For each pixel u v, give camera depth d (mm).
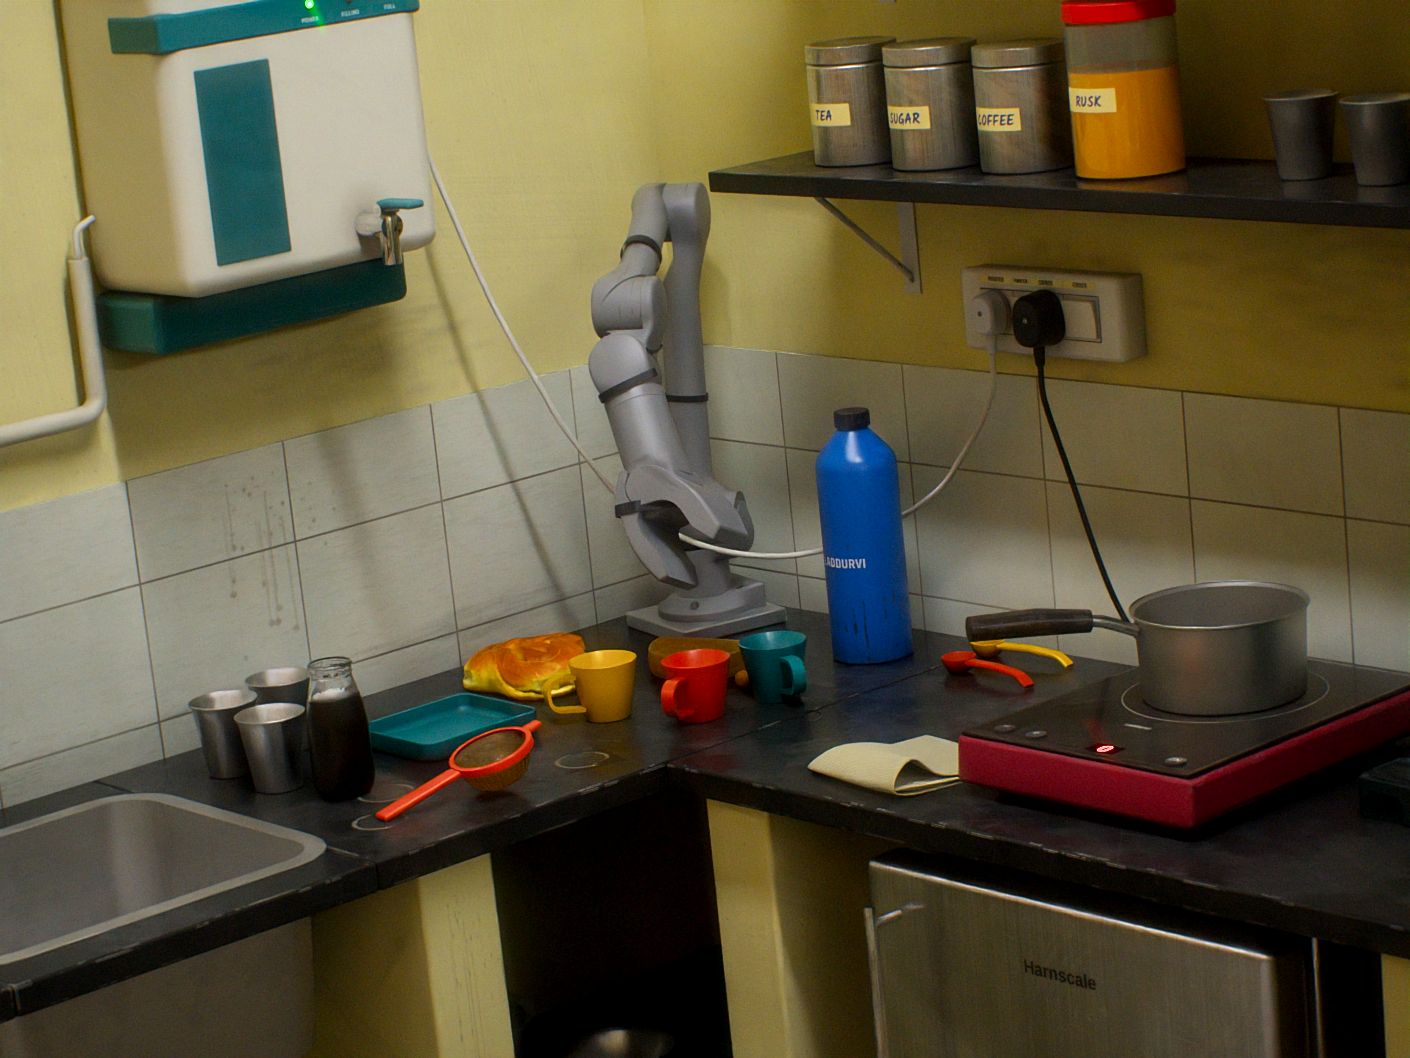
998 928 3364
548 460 4136
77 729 3753
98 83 3616
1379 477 3506
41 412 3694
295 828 3537
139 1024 3344
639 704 3854
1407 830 3195
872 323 4003
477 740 3630
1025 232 3799
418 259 3994
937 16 3823
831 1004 3657
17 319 3664
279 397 3890
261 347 3868
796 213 4054
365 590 3983
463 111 4014
